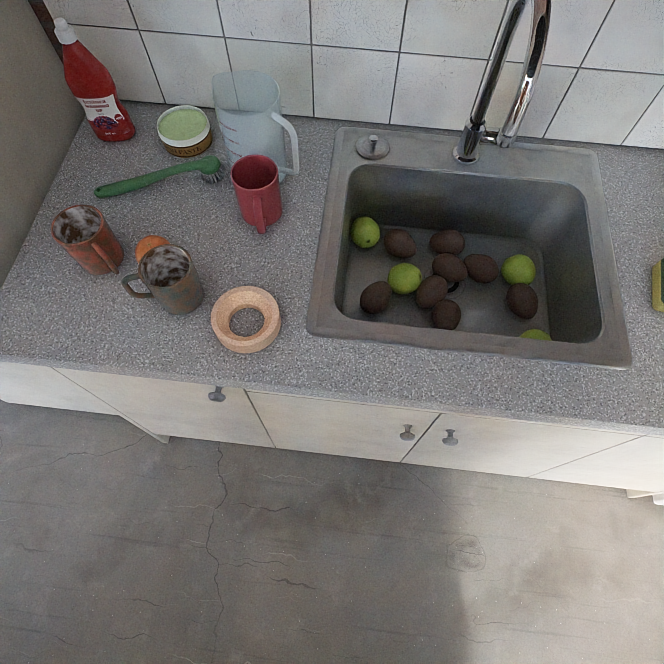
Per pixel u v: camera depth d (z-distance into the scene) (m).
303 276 0.807
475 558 1.445
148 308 0.777
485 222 1.022
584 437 0.939
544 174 0.912
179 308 0.748
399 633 1.358
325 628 1.360
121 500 1.502
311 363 0.739
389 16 0.770
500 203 0.969
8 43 0.786
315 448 1.365
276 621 1.366
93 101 0.850
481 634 1.359
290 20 0.794
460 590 1.407
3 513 1.481
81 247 0.725
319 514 1.493
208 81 0.920
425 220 1.037
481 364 0.742
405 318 0.966
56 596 1.385
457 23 0.768
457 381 0.729
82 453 1.564
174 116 0.920
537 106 0.888
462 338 0.758
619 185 0.906
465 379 0.731
